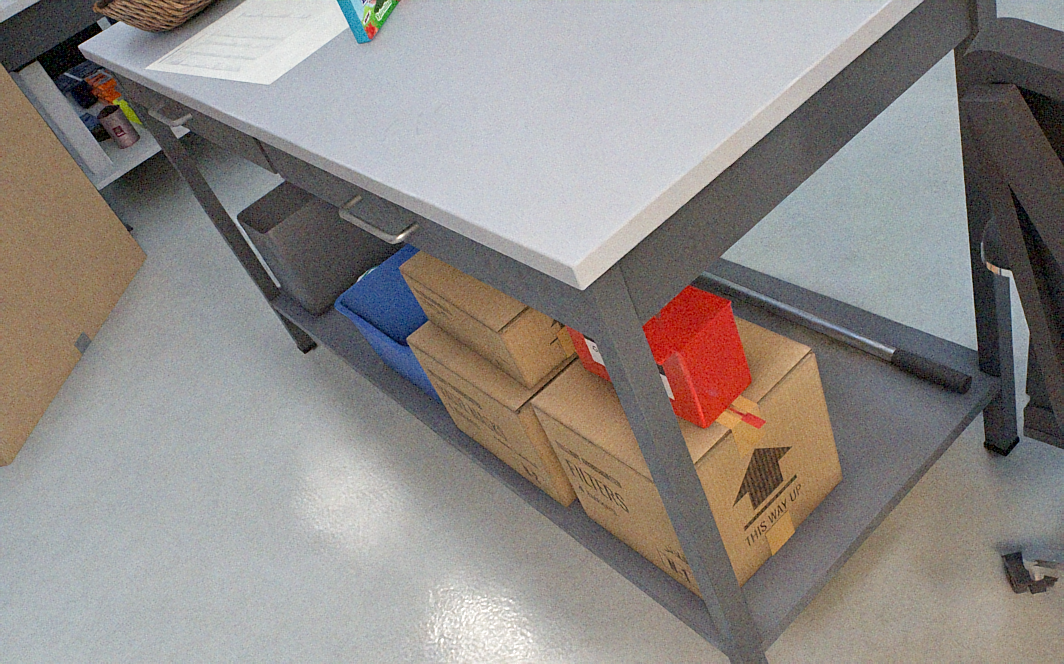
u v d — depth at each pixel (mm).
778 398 1197
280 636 1757
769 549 1308
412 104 1132
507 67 1115
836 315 1614
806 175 977
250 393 2373
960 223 1937
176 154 2062
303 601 1801
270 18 1593
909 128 2232
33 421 2611
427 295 1498
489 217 881
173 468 2254
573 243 803
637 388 910
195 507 2119
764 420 1194
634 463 1172
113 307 2979
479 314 1362
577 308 887
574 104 987
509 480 1596
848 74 964
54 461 2454
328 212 2102
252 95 1349
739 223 937
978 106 585
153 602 1941
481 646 1589
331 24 1457
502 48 1161
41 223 2768
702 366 1121
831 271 1966
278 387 2350
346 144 1113
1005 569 1360
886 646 1353
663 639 1483
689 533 1051
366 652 1662
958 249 1885
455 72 1157
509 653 1561
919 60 1030
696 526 1048
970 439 1556
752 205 940
